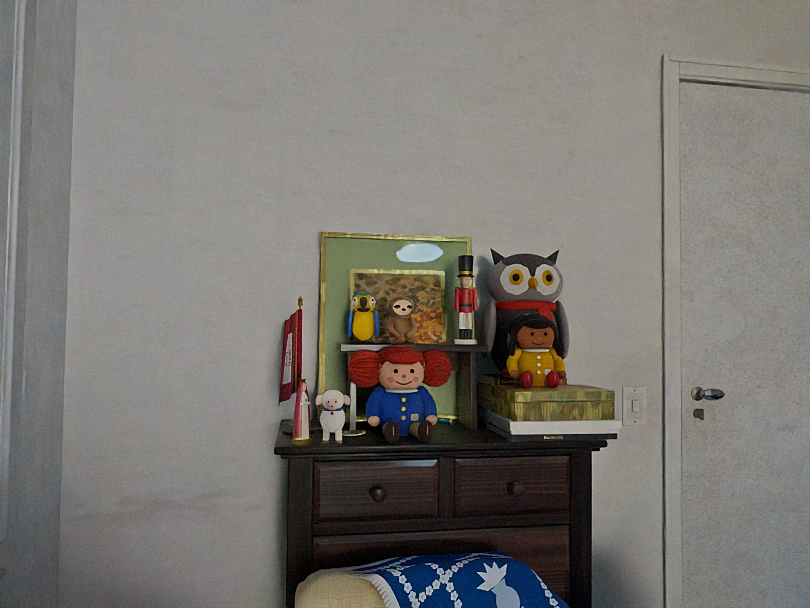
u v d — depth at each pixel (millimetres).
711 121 1953
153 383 1637
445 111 1801
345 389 1642
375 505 1319
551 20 1869
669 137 1902
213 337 1667
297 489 1296
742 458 1930
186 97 1677
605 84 1892
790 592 1942
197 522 1643
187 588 1633
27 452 1388
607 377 1859
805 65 2017
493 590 1108
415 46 1793
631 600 1847
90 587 1593
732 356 1936
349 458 1319
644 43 1920
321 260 1689
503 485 1369
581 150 1870
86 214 1623
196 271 1665
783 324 1971
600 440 1400
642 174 1903
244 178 1696
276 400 1690
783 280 1977
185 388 1650
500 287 1644
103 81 1642
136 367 1631
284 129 1719
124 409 1622
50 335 1504
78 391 1604
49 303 1494
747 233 1961
